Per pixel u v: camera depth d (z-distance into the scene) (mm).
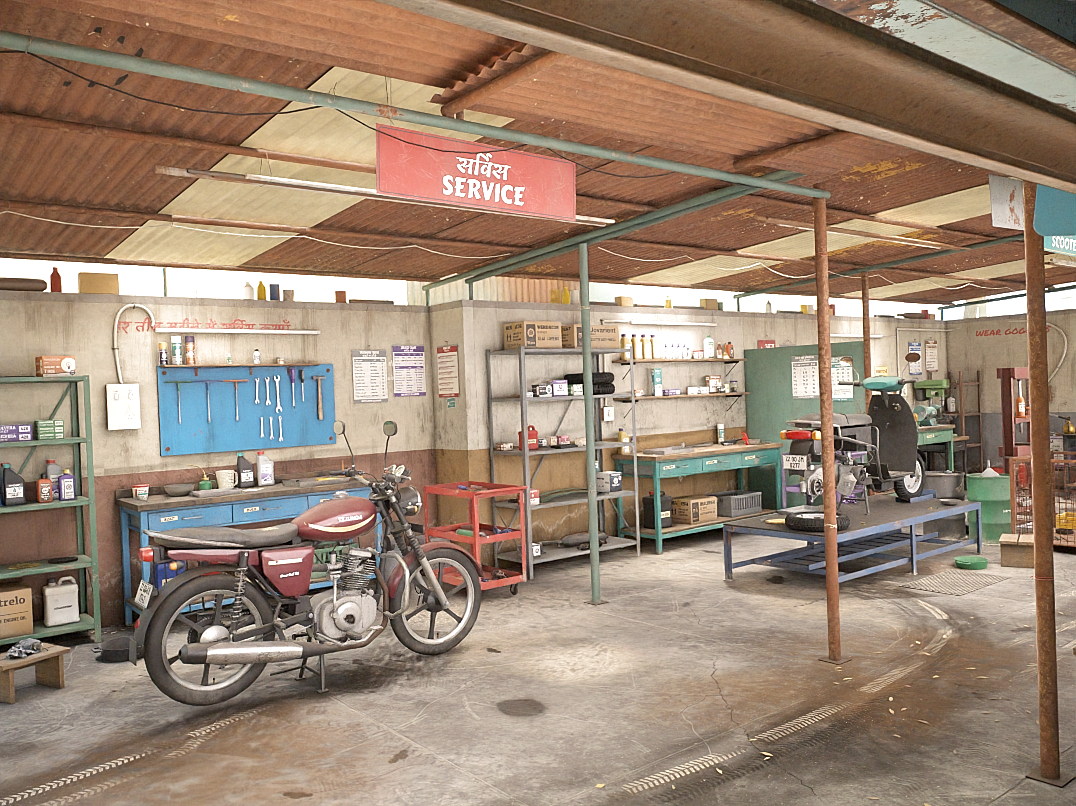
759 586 6247
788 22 563
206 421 6209
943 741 3470
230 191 4497
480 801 3111
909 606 5542
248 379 6400
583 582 6599
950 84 695
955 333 11745
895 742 3478
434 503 7390
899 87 694
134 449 5927
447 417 7227
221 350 6299
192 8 2421
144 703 4278
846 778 3180
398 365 7183
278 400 6523
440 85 3096
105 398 5819
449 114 3069
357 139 3861
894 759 3323
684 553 7593
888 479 6798
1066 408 10720
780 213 5891
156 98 3312
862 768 3257
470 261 6785
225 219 5089
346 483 6290
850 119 725
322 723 3921
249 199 4676
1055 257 8182
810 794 3067
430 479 7369
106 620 5806
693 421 8673
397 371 7176
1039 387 3079
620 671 4484
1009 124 810
